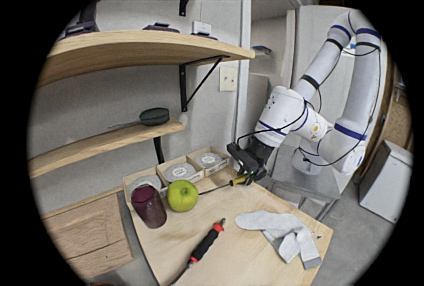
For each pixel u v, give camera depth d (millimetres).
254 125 2381
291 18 897
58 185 255
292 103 320
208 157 601
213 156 610
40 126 181
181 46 188
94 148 249
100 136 311
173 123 408
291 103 320
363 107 333
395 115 895
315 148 576
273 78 2168
